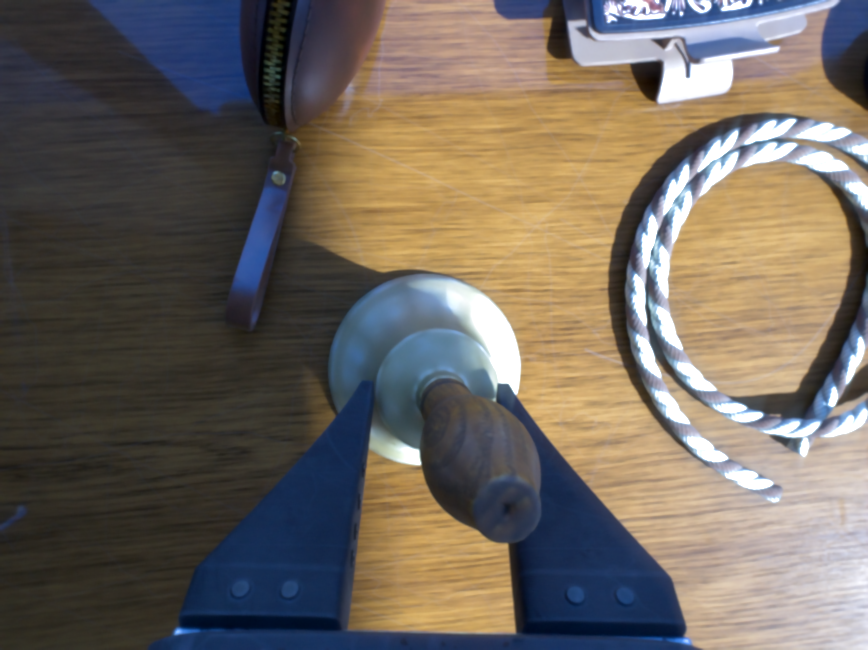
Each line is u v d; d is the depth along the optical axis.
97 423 0.258
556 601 0.144
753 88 0.275
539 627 0.143
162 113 0.252
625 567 0.151
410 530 0.273
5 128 0.247
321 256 0.262
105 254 0.253
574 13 0.261
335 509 0.165
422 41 0.260
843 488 0.292
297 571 0.150
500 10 0.262
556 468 0.178
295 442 0.266
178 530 0.264
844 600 0.296
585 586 0.147
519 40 0.264
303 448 0.266
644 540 0.284
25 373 0.253
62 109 0.248
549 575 0.149
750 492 0.288
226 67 0.253
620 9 0.236
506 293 0.270
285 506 0.166
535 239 0.270
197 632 0.133
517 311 0.271
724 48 0.239
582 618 0.141
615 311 0.276
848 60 0.278
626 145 0.271
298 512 0.164
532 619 0.142
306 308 0.263
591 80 0.268
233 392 0.262
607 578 0.149
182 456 0.262
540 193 0.269
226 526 0.265
